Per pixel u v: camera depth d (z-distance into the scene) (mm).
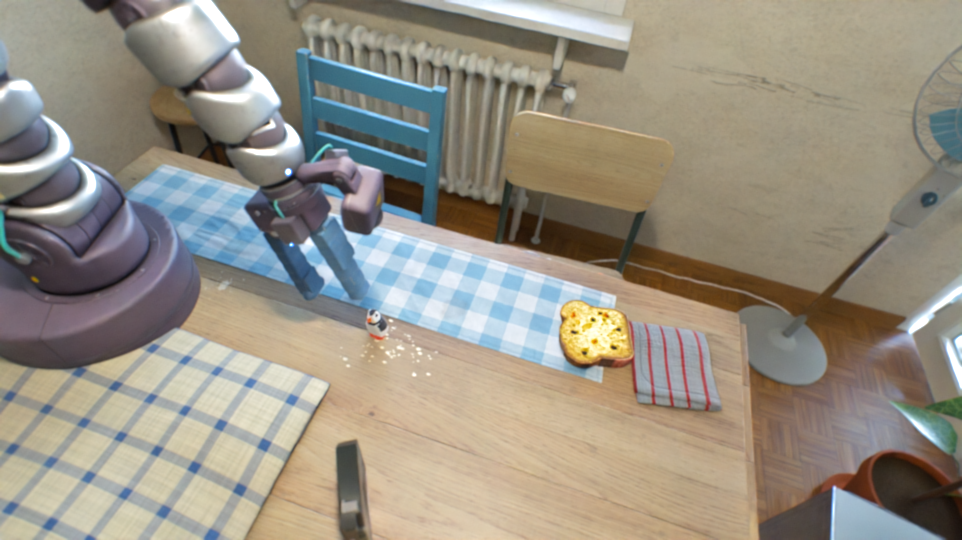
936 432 1206
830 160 1544
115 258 690
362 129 1328
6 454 640
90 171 669
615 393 788
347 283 700
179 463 647
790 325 1733
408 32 1664
